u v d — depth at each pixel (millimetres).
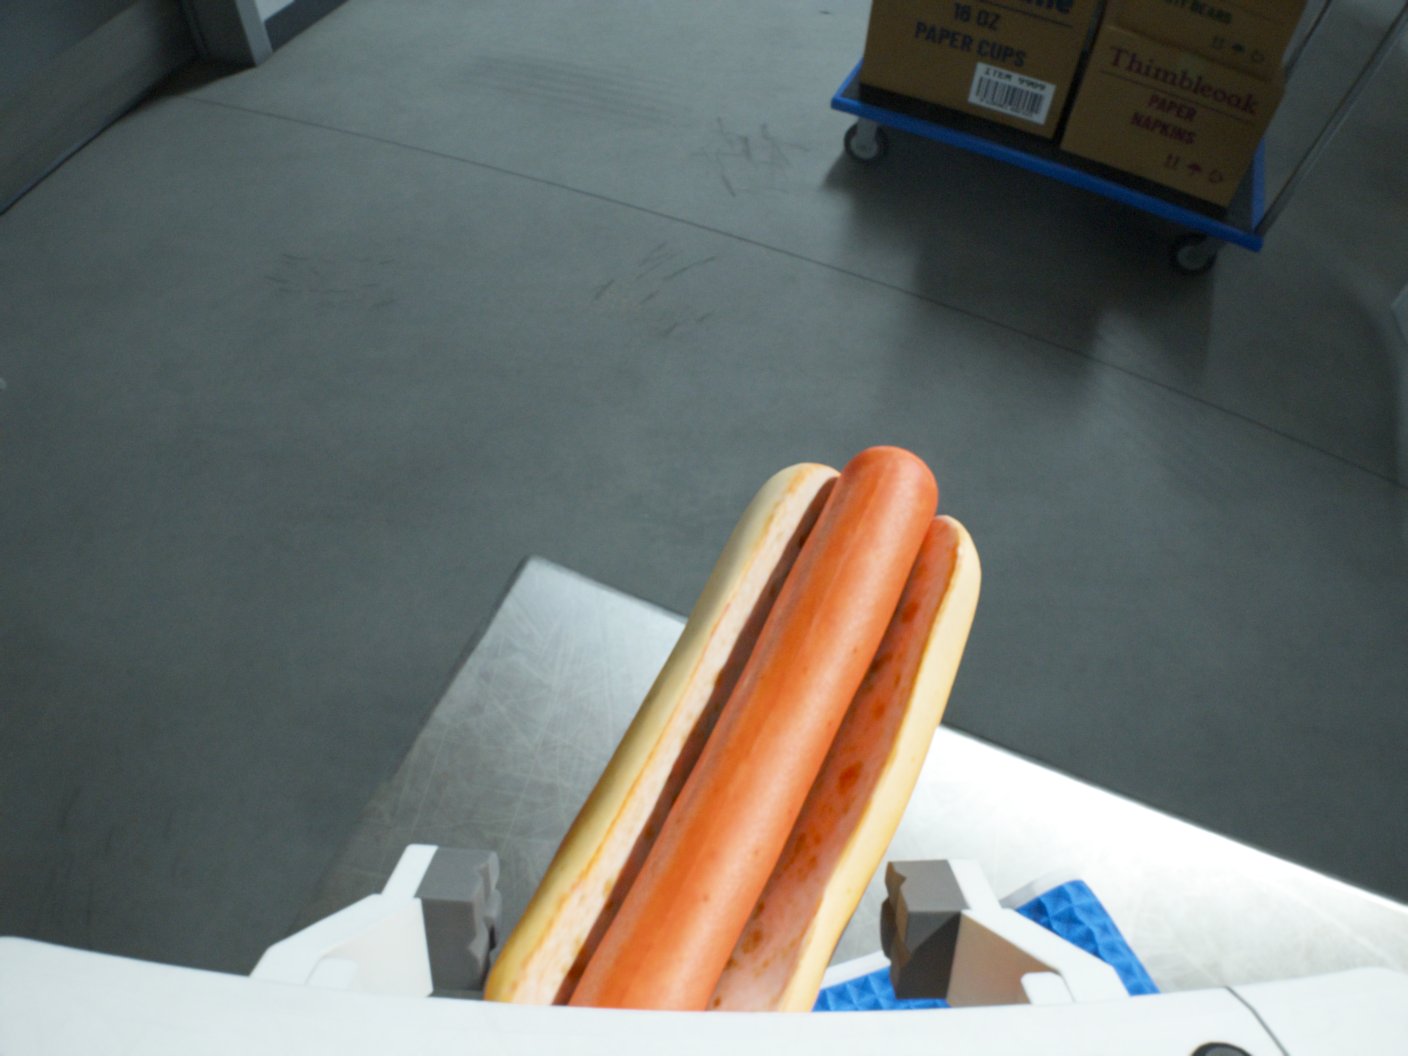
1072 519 1431
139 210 1821
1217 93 1478
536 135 1953
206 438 1474
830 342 1621
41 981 90
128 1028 86
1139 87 1539
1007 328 1659
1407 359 1687
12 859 1077
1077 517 1433
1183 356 1644
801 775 144
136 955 1027
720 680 158
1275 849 1143
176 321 1627
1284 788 1191
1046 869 300
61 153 1914
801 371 1581
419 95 2050
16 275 1713
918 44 1688
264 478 1431
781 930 140
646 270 1711
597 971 130
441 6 2313
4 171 1785
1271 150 2085
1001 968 124
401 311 1641
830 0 2364
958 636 155
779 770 142
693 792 143
